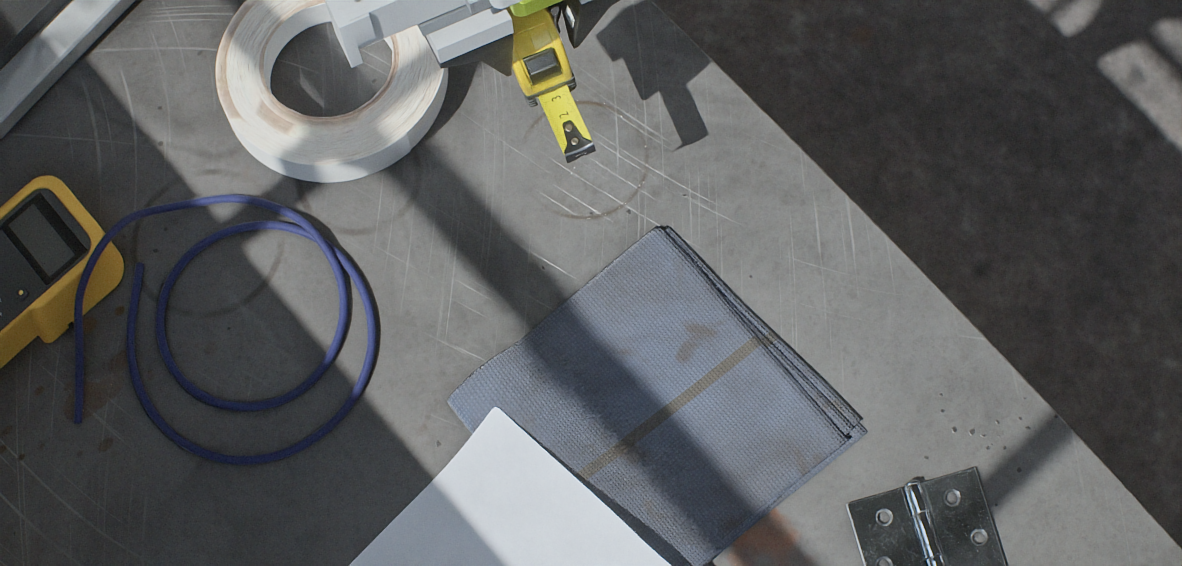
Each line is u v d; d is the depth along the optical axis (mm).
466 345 897
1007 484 867
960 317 900
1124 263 1869
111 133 944
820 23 1979
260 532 863
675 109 944
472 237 919
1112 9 1986
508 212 923
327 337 900
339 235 920
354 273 907
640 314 894
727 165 932
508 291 908
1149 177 1907
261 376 892
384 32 731
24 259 885
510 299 906
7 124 937
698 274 902
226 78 926
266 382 891
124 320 904
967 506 860
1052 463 870
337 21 713
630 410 878
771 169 931
